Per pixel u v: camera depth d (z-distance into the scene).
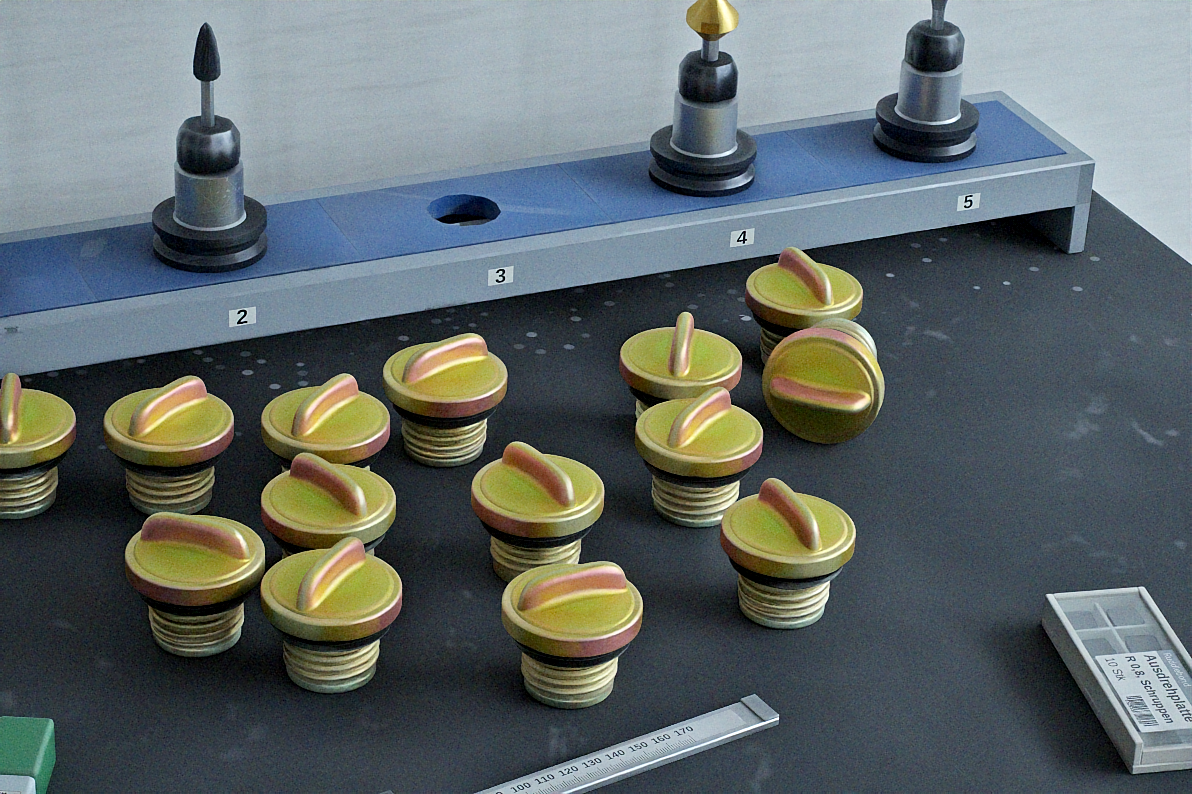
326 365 1.347
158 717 1.108
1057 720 1.132
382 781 1.080
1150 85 1.702
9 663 1.134
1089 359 1.385
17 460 1.199
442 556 1.213
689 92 1.391
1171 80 1.707
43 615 1.163
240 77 1.466
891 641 1.174
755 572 1.161
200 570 1.124
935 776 1.098
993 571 1.222
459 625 1.170
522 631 1.104
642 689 1.138
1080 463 1.302
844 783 1.092
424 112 1.517
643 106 1.569
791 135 1.467
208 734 1.100
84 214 1.466
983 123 1.490
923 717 1.130
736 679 1.146
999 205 1.447
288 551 1.168
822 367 1.286
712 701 1.133
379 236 1.350
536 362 1.359
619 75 1.555
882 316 1.413
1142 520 1.262
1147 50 1.690
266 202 1.377
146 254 1.324
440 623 1.171
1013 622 1.190
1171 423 1.336
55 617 1.162
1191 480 1.293
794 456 1.296
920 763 1.104
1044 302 1.434
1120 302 1.437
